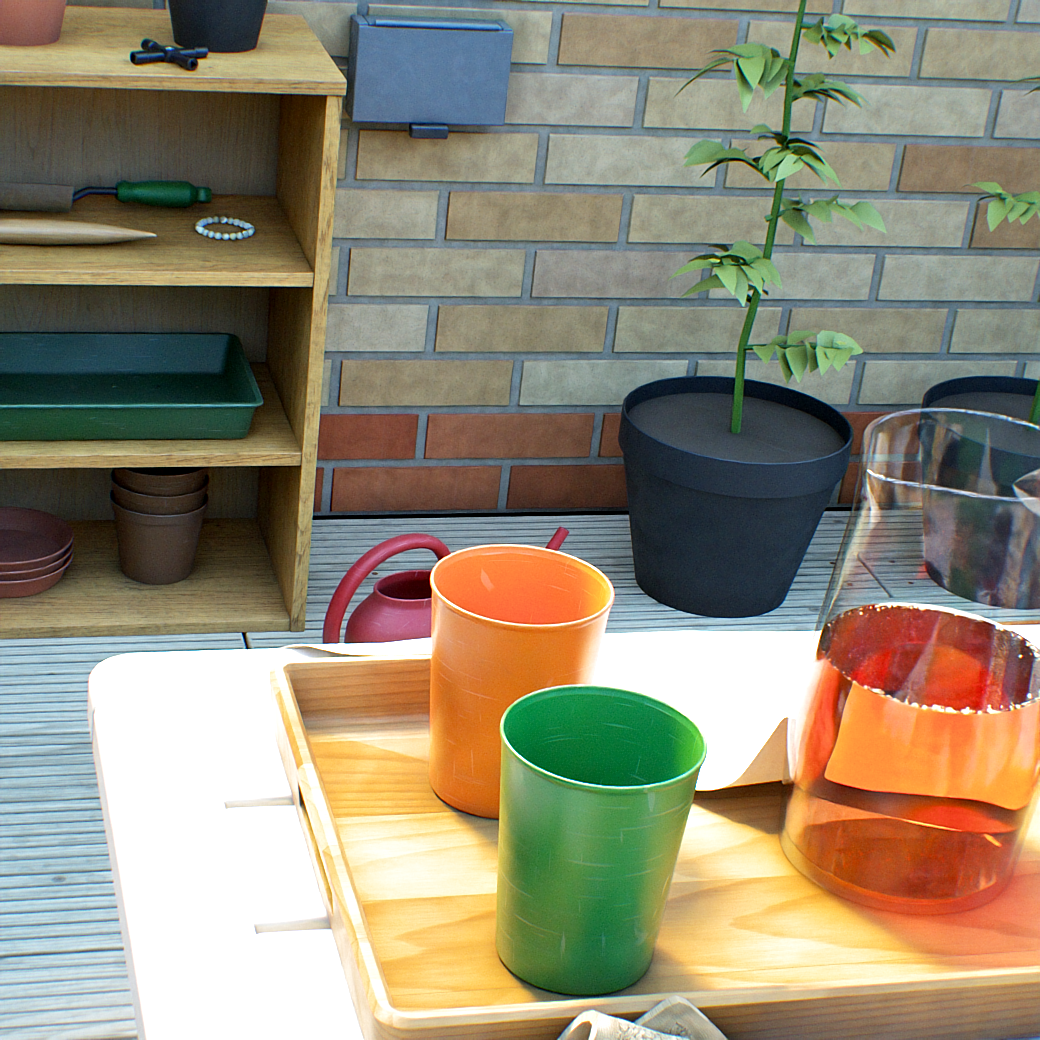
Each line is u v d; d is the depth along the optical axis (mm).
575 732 851
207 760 967
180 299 2627
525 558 950
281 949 851
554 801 790
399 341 2750
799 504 2601
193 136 2540
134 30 2375
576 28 2618
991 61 2760
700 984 845
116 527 2583
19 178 2516
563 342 2802
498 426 2836
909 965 868
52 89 2479
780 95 2716
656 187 2738
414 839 916
